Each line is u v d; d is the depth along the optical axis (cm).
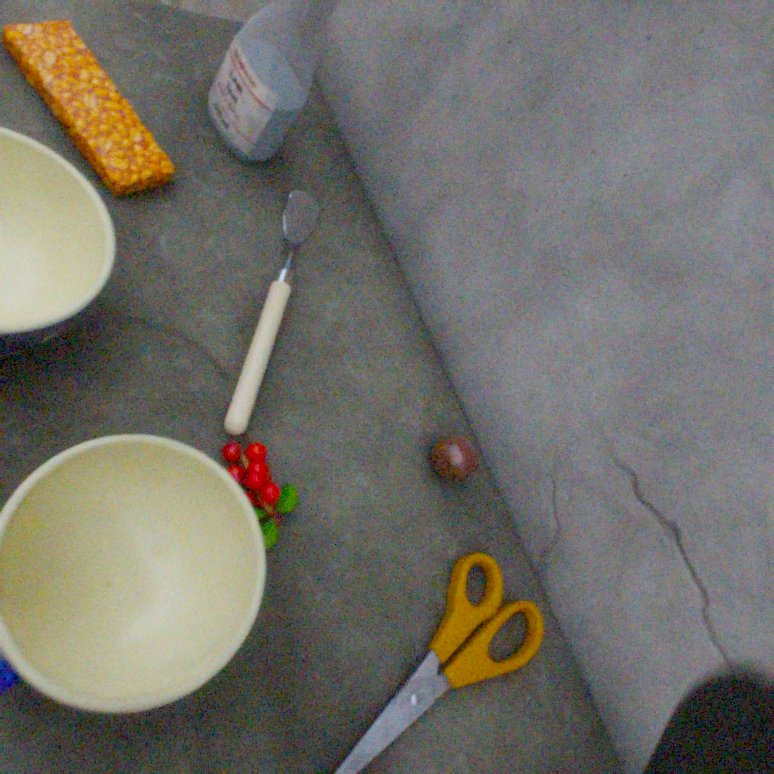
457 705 37.7
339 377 42.6
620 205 36.4
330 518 38.0
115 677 26.6
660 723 40.5
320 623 35.0
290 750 31.6
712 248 33.1
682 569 37.5
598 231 37.7
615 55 35.1
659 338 36.1
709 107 32.0
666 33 32.9
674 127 33.4
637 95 34.6
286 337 41.5
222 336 38.9
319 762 32.1
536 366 42.8
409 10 45.6
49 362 32.6
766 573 34.0
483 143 42.8
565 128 38.1
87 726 27.4
